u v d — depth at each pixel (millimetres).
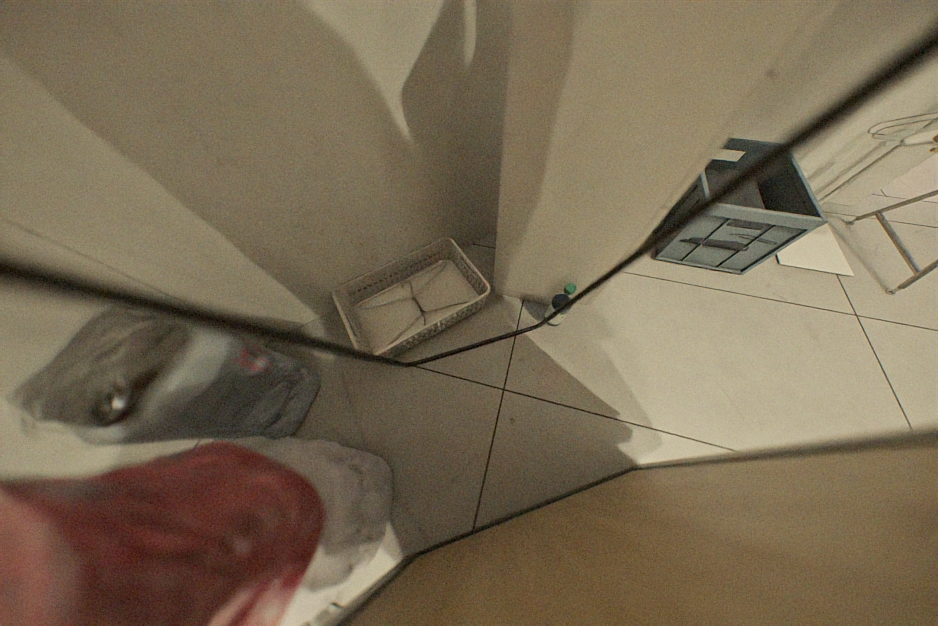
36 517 172
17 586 151
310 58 415
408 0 425
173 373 420
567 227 571
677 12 278
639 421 706
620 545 221
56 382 364
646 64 319
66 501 192
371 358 467
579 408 726
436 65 514
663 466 506
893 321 835
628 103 356
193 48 351
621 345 813
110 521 191
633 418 710
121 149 383
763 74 301
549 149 436
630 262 367
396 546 590
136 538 198
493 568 285
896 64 139
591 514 358
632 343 816
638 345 812
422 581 340
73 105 335
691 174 415
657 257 956
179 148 414
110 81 336
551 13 302
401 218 753
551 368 782
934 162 1225
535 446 682
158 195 442
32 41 292
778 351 794
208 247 543
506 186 520
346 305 844
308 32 394
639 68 323
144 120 375
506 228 620
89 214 416
